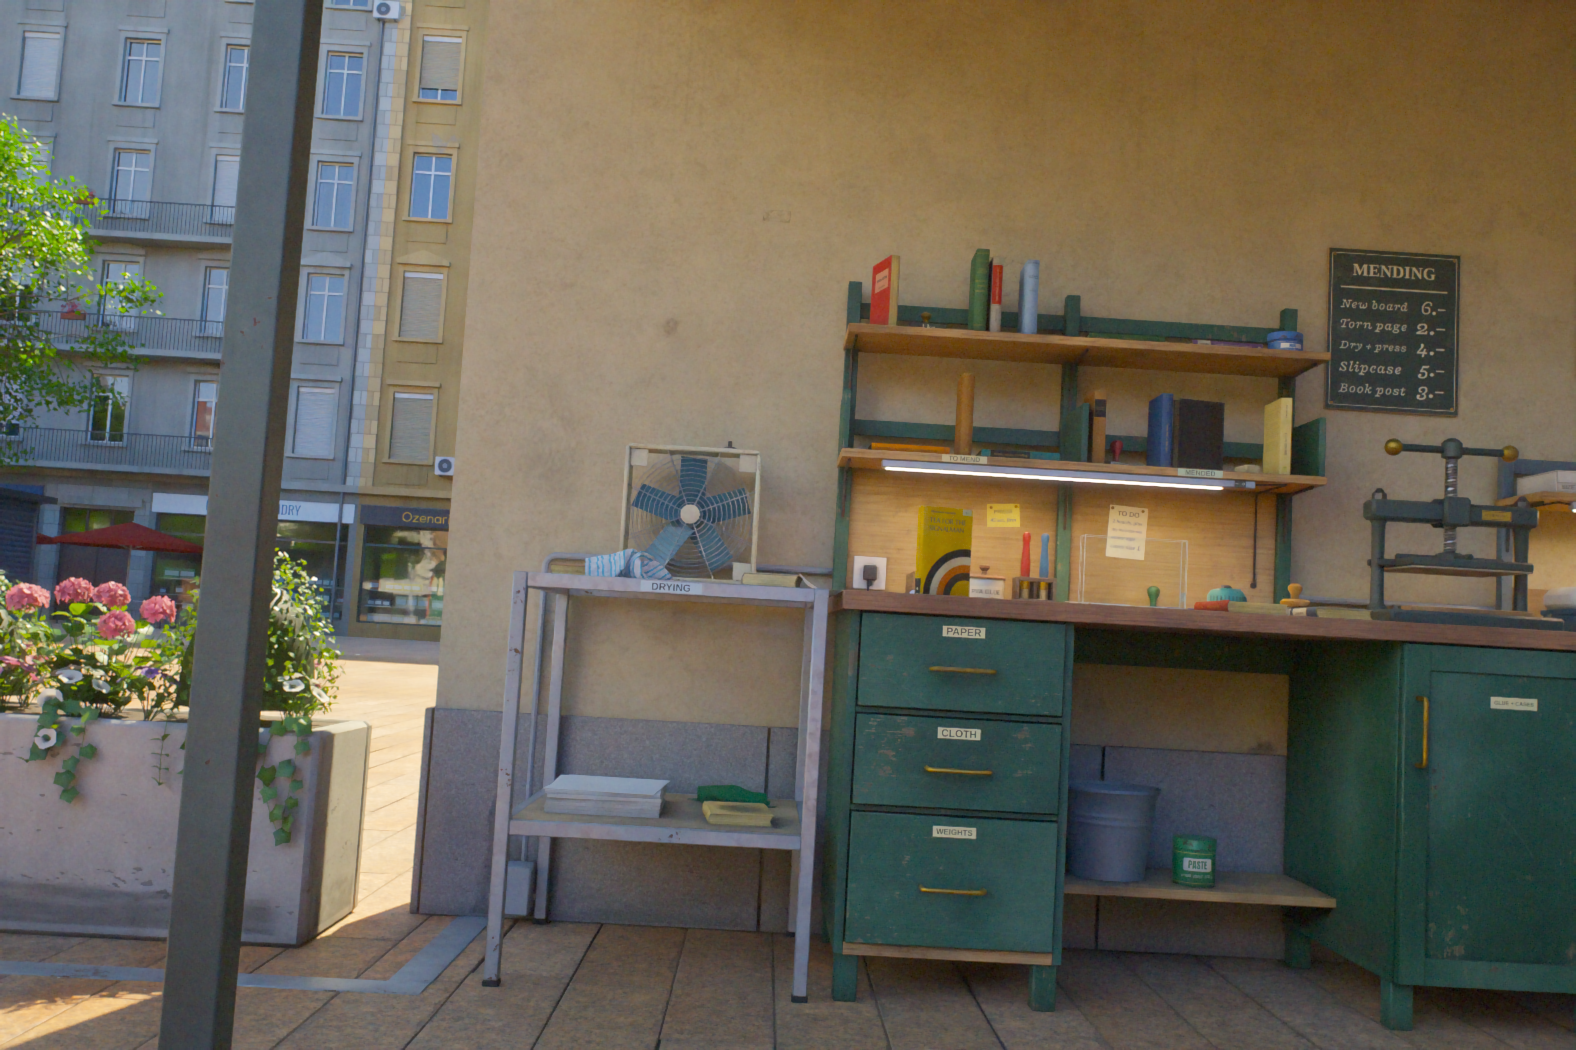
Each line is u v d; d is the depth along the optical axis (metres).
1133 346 3.490
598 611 3.688
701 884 3.616
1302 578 3.740
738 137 3.801
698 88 3.810
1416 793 2.990
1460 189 3.838
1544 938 2.978
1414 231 3.826
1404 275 3.803
